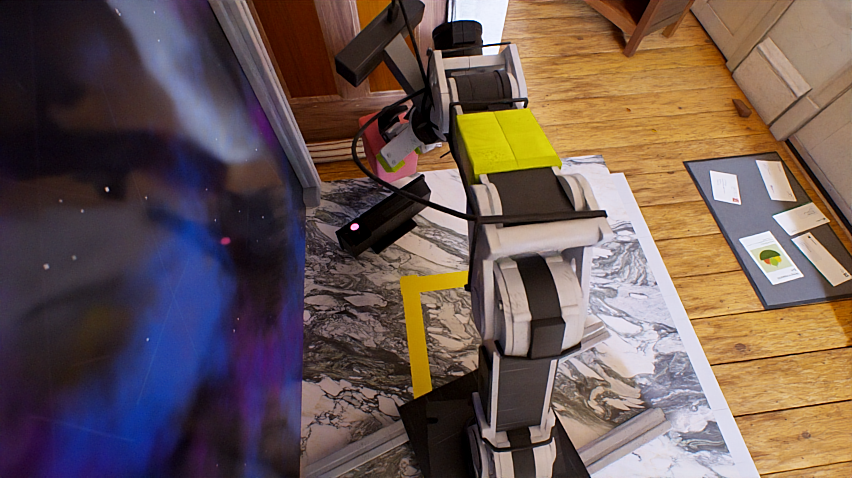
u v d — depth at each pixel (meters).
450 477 0.483
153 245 0.270
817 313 1.397
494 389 0.324
